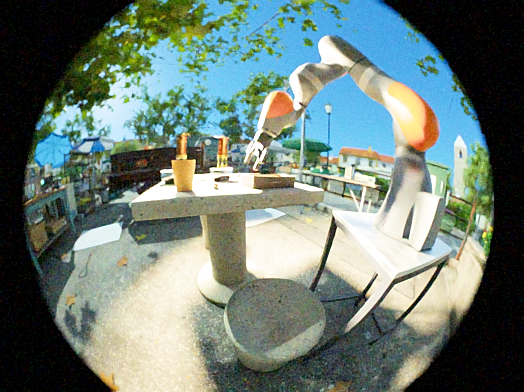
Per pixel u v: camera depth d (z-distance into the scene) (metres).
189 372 0.219
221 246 0.690
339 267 1.036
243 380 0.236
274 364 0.266
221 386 0.186
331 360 0.291
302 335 0.226
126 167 1.634
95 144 1.955
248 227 1.822
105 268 0.599
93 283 0.385
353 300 0.657
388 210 0.288
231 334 0.232
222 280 0.755
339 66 0.290
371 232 0.296
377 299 0.160
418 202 0.190
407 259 0.157
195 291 0.756
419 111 0.110
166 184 0.507
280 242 1.490
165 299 0.619
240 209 0.400
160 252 1.078
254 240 1.510
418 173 0.189
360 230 0.312
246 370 0.294
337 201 3.098
